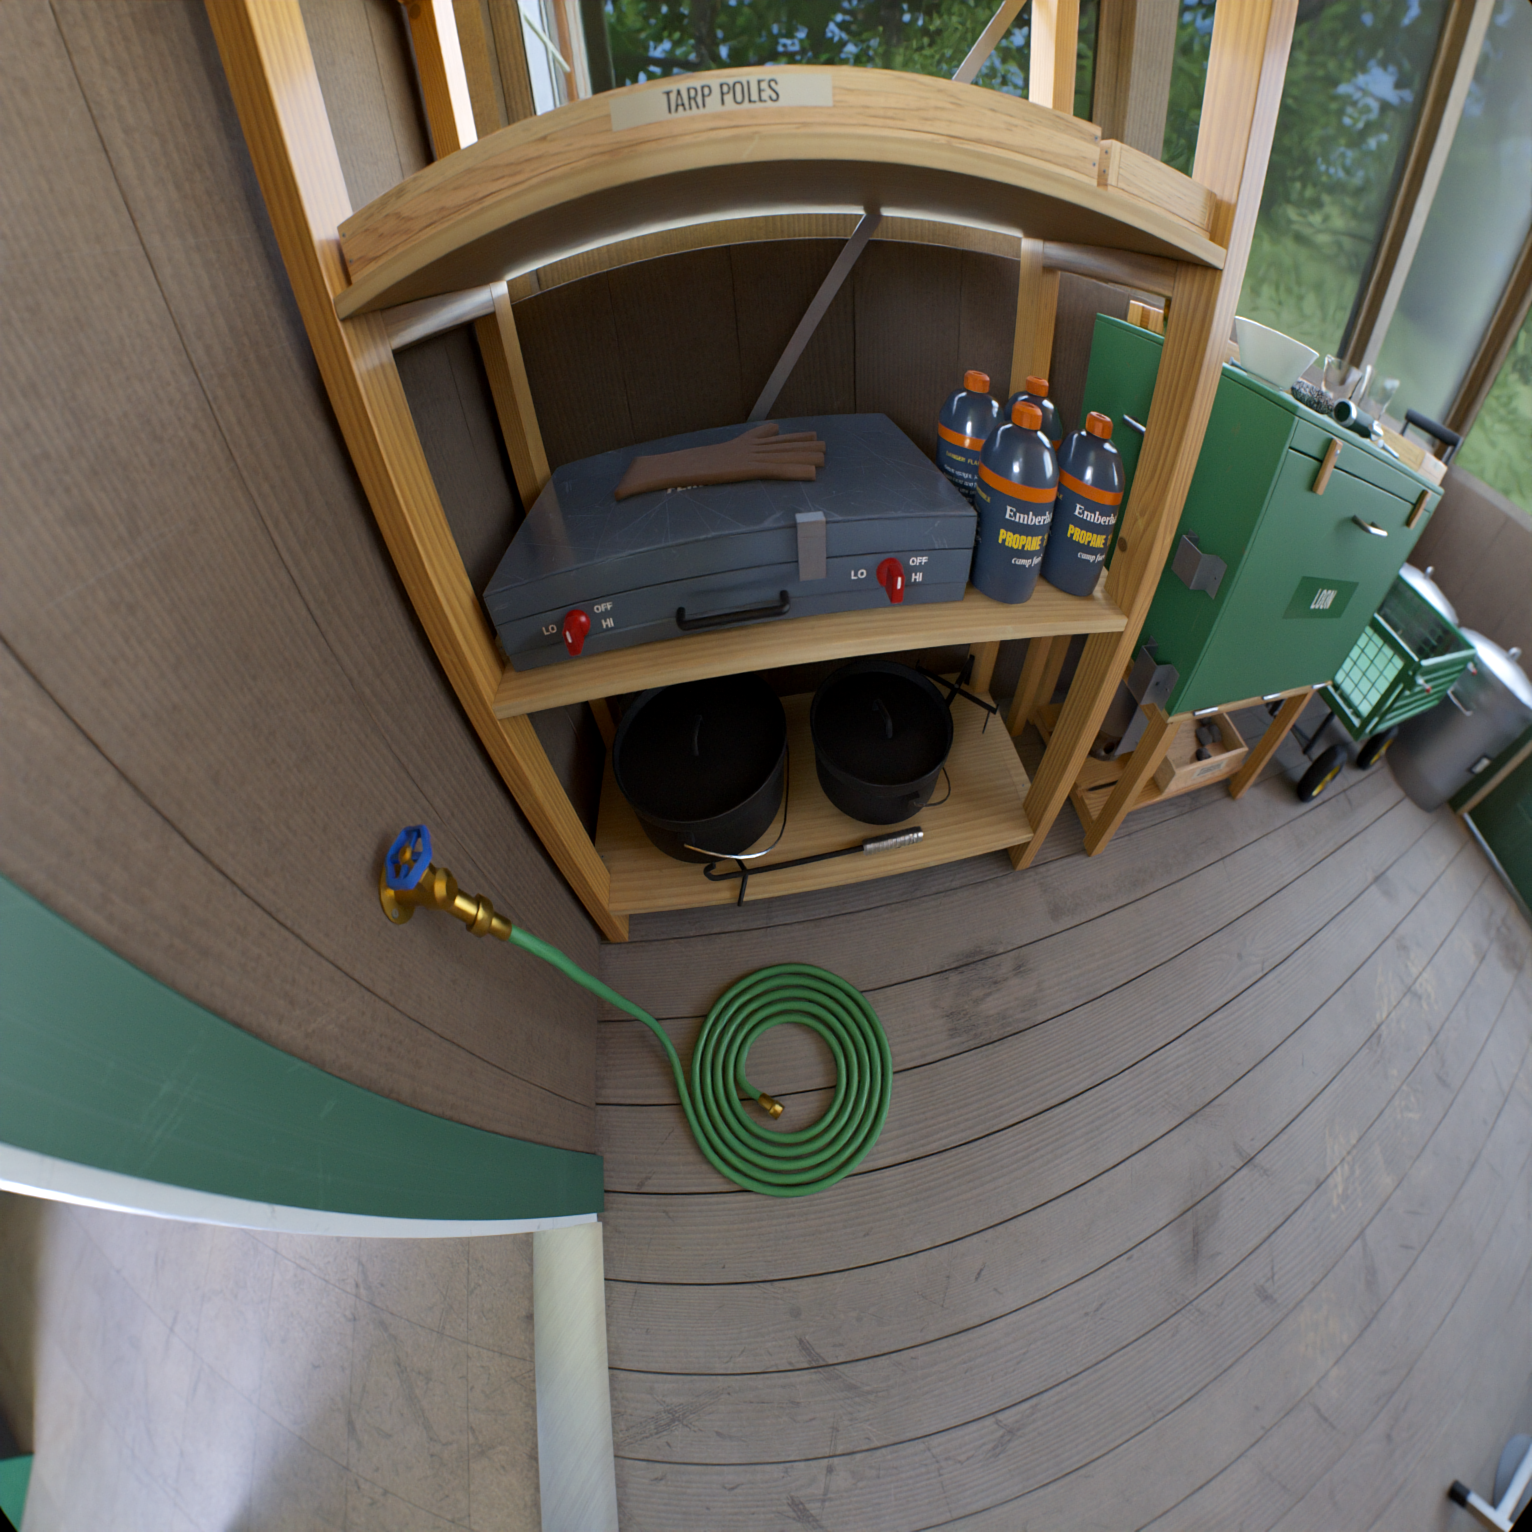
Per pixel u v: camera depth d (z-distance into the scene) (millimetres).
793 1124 684
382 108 205
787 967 835
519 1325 462
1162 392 338
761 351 627
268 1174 138
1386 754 827
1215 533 423
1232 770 876
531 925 630
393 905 342
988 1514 245
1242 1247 358
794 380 662
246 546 193
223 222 107
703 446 571
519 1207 396
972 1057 707
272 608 223
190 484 138
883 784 746
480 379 530
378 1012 297
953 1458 313
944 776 913
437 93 241
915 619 506
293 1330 343
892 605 508
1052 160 197
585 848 748
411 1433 300
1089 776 936
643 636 502
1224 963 673
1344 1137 366
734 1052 753
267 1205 134
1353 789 803
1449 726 542
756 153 201
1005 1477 276
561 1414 375
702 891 823
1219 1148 476
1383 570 376
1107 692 579
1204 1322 315
